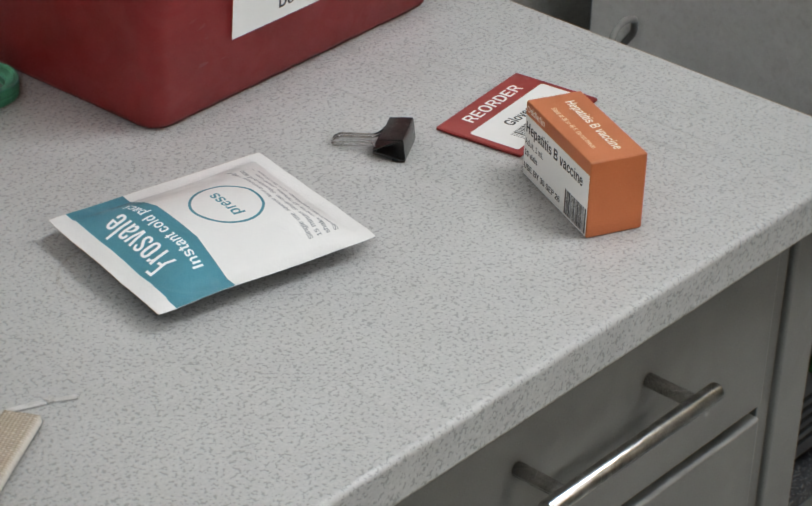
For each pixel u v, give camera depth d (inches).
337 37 60.52
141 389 46.57
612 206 52.06
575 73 59.76
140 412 45.85
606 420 53.20
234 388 46.67
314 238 50.71
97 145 55.73
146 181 54.20
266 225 50.62
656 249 51.91
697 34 81.53
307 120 57.11
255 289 50.04
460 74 59.57
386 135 55.25
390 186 54.23
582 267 51.15
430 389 46.78
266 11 57.43
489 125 56.83
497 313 49.39
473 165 55.23
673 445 56.39
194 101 56.81
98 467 44.20
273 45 58.42
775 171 55.28
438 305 49.62
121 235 50.40
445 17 62.64
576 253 51.68
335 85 58.86
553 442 51.66
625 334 49.83
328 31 60.07
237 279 49.29
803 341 59.92
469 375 47.26
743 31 80.02
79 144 55.76
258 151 55.63
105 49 55.90
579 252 51.72
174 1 54.53
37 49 57.89
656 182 54.67
